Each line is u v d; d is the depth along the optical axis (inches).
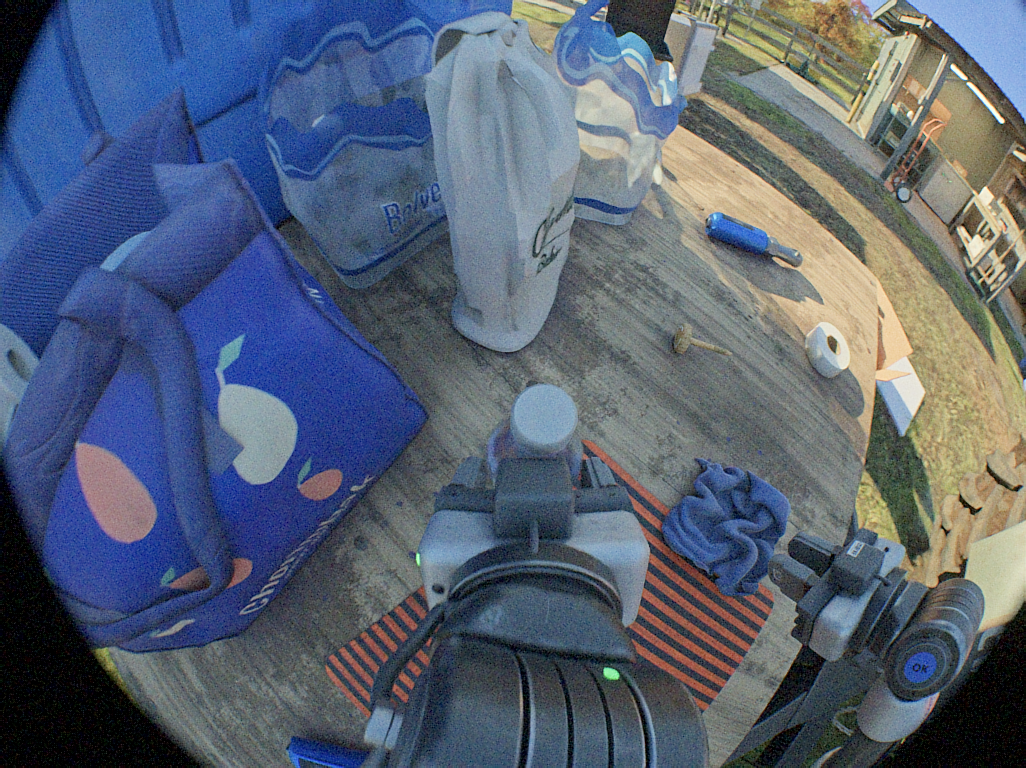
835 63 235.80
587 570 3.95
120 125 6.29
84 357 2.20
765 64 205.13
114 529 1.99
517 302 14.30
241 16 8.83
